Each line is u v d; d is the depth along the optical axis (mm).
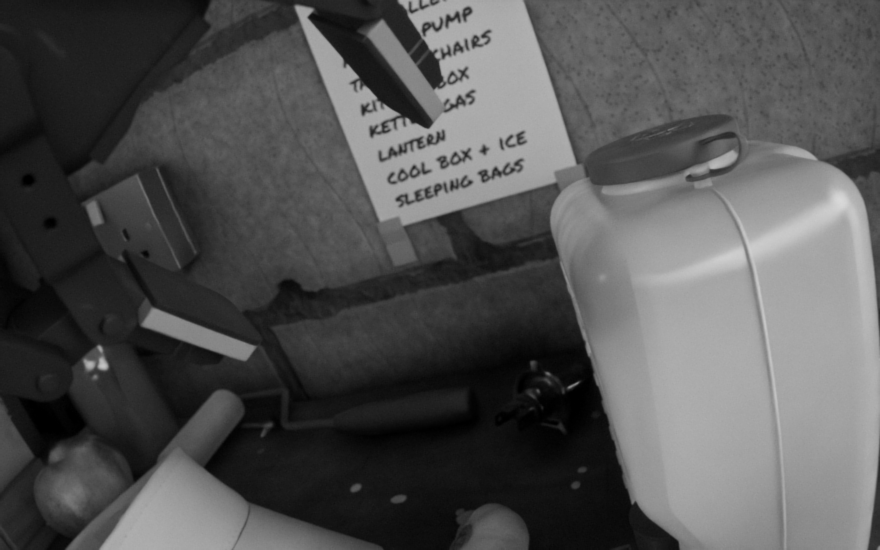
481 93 382
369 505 347
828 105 334
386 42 120
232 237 471
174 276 136
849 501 148
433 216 423
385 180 420
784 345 138
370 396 479
